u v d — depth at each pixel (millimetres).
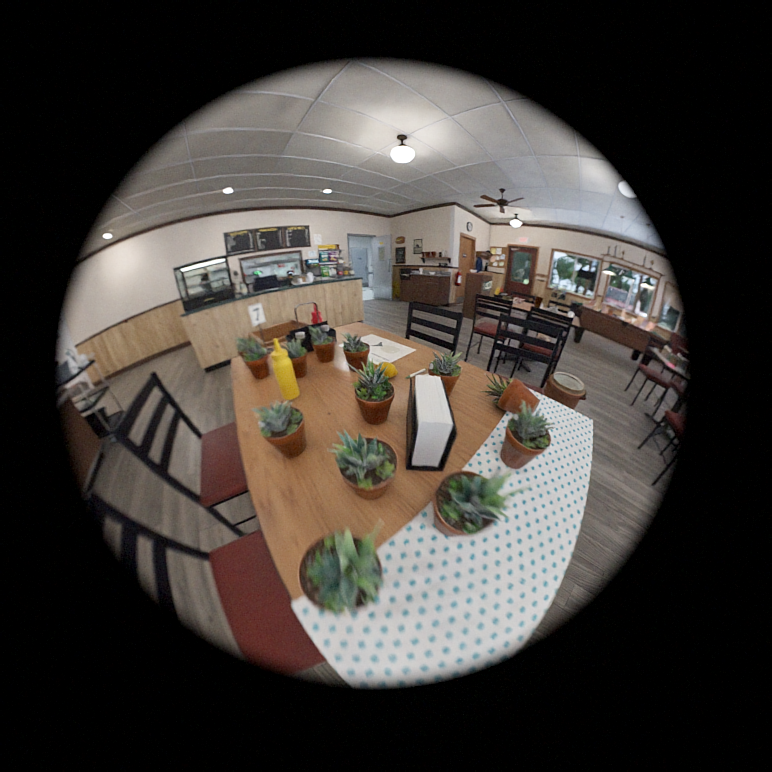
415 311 4563
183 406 1591
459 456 343
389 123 1148
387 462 248
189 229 2500
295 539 219
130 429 298
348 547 134
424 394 328
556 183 1512
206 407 1594
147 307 2532
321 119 1013
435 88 569
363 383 398
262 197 2747
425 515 251
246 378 630
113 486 627
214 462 601
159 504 690
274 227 3635
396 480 311
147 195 1039
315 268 4686
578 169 931
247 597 244
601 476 731
